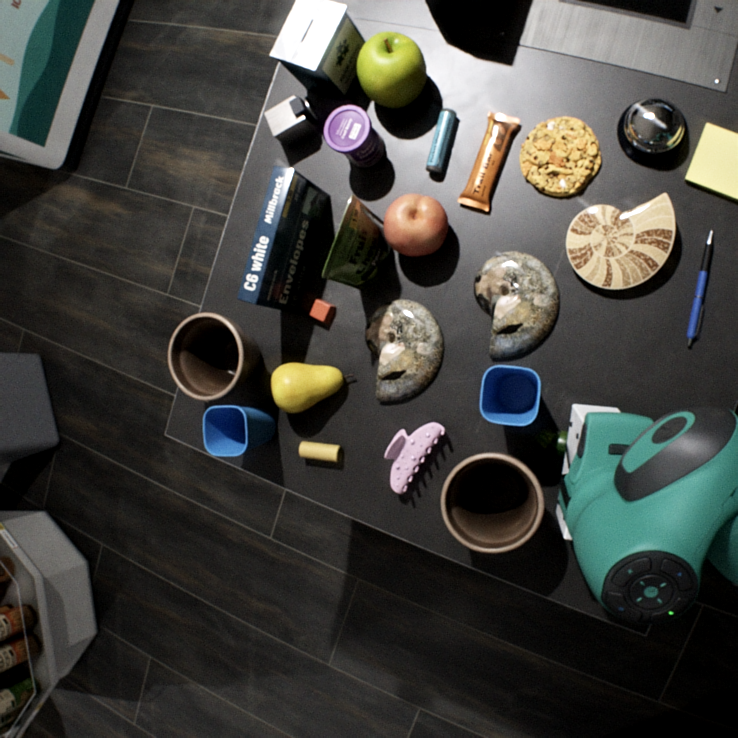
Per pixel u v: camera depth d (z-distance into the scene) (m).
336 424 0.841
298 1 0.746
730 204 0.694
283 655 1.870
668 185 0.716
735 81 0.690
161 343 2.012
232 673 1.925
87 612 2.044
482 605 1.689
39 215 2.193
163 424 2.007
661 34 0.717
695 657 1.514
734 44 0.690
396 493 0.814
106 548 2.079
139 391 2.037
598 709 1.586
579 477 0.556
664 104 0.675
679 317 0.712
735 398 0.692
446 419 0.796
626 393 0.730
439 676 1.722
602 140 0.740
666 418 0.493
